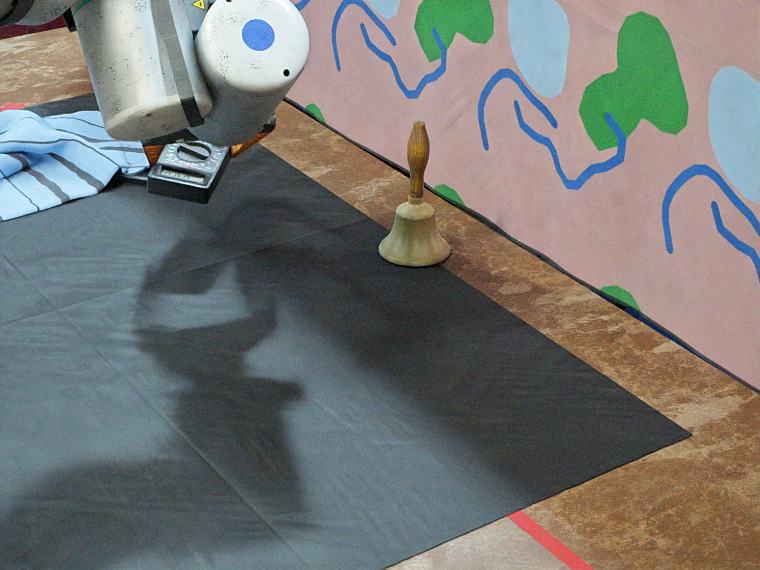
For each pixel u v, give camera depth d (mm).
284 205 1861
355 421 1453
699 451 1417
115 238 1781
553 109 1662
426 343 1580
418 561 1274
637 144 1563
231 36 1347
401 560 1273
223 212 1843
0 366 1533
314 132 2061
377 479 1372
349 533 1304
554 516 1329
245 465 1389
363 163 1974
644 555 1283
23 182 1900
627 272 1634
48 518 1319
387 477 1375
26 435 1428
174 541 1293
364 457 1402
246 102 1384
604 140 1600
